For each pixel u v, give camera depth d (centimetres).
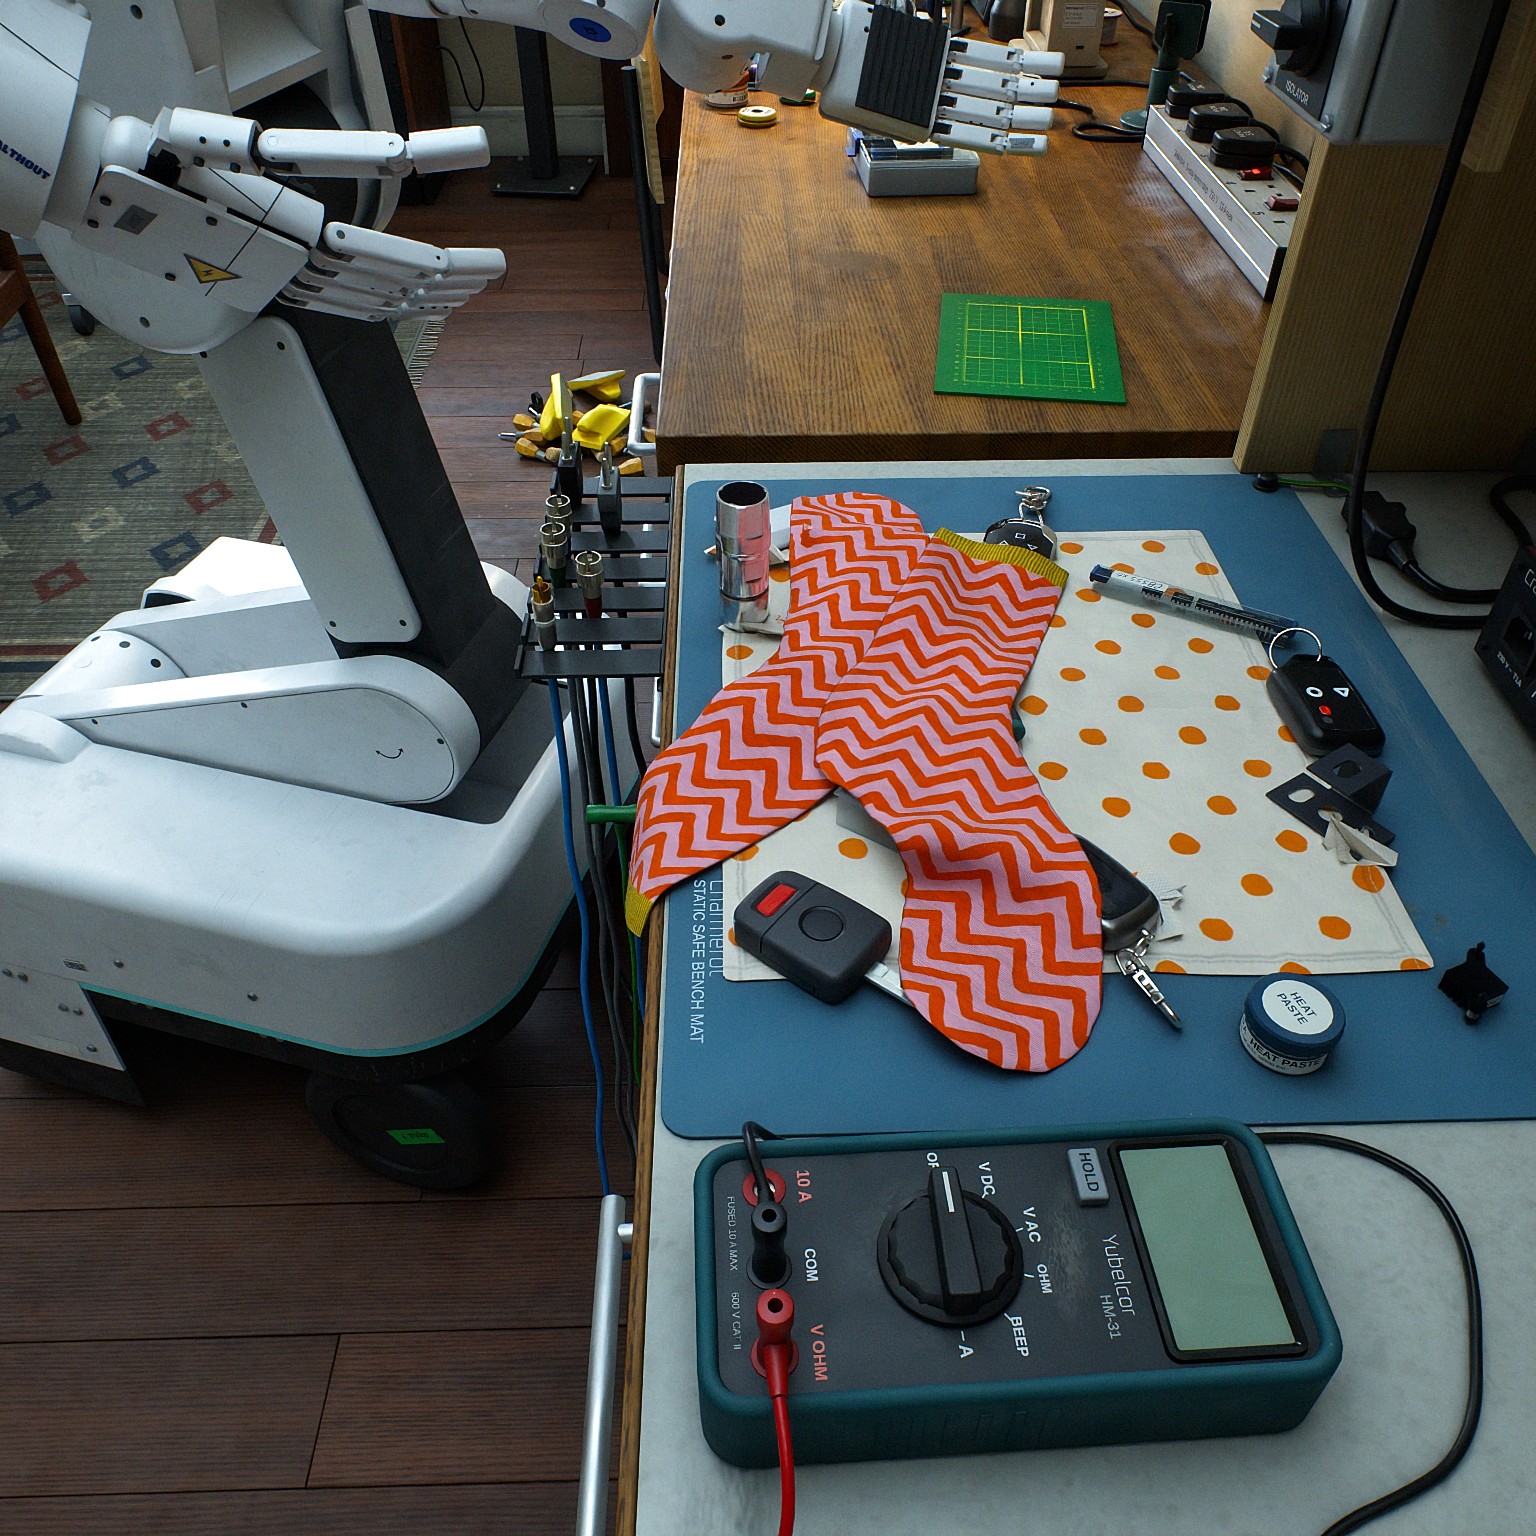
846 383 92.0
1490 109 55.4
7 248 222.0
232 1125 131.2
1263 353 78.1
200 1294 117.9
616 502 74.9
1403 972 51.5
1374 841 55.5
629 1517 36.7
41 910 108.5
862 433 86.5
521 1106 133.0
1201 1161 41.1
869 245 112.7
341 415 93.6
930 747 58.5
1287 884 54.9
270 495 99.0
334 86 89.6
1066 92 150.2
